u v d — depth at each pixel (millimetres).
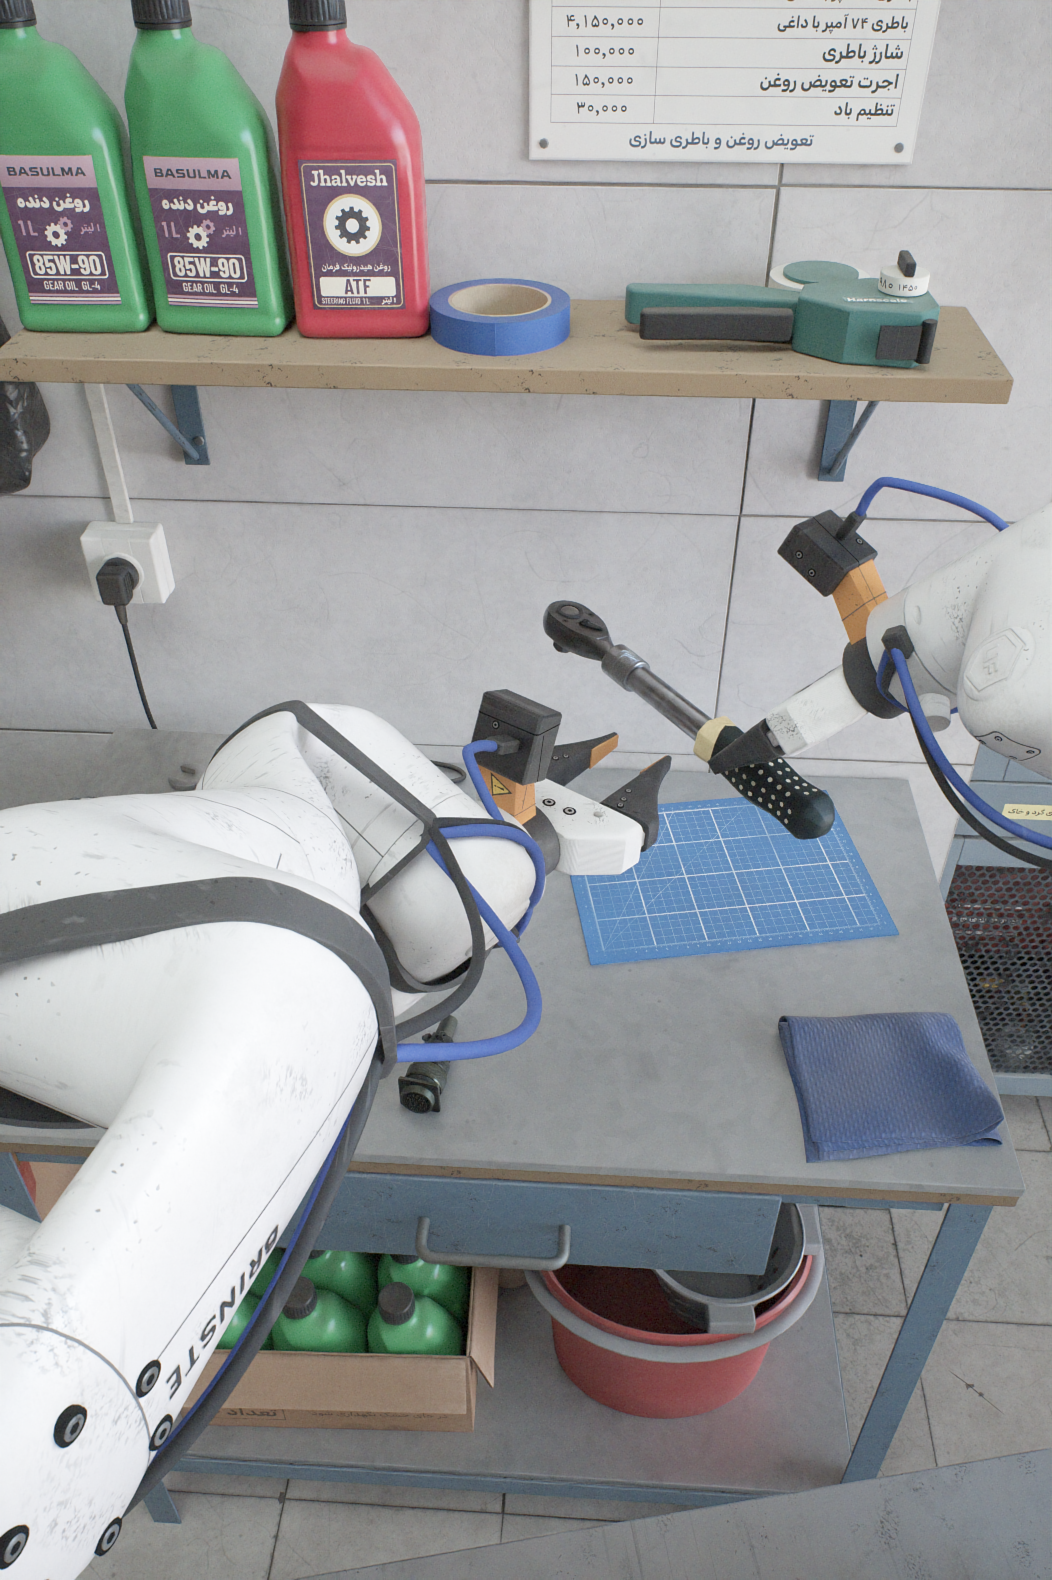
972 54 919
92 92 887
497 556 1213
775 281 965
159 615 1281
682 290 952
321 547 1218
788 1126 999
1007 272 1015
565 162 983
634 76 937
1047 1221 1873
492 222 1016
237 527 1210
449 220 1017
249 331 966
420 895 569
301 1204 1032
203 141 880
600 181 990
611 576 1219
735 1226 1013
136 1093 285
